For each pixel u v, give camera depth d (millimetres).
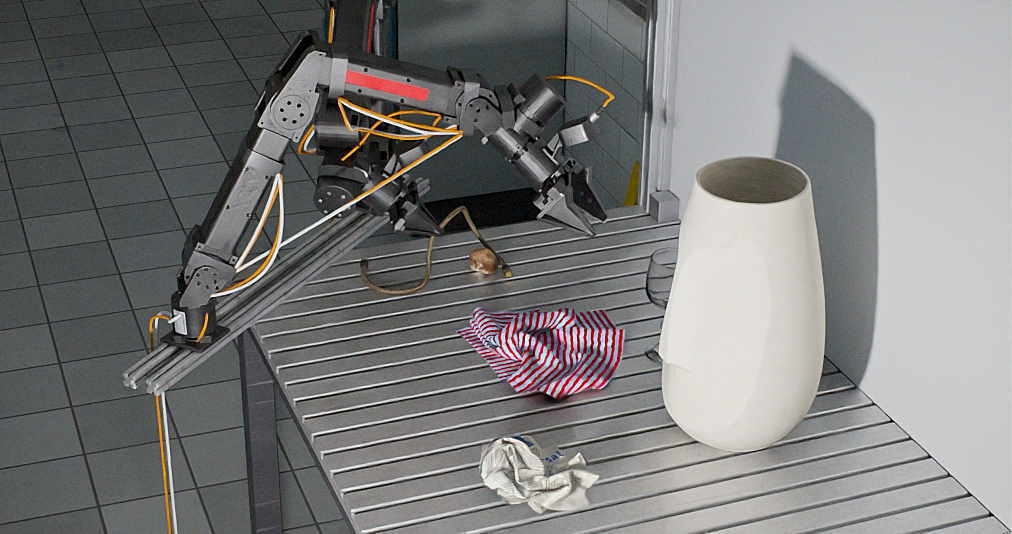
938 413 2237
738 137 2641
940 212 2163
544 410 2366
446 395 2392
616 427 2325
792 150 2490
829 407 2373
